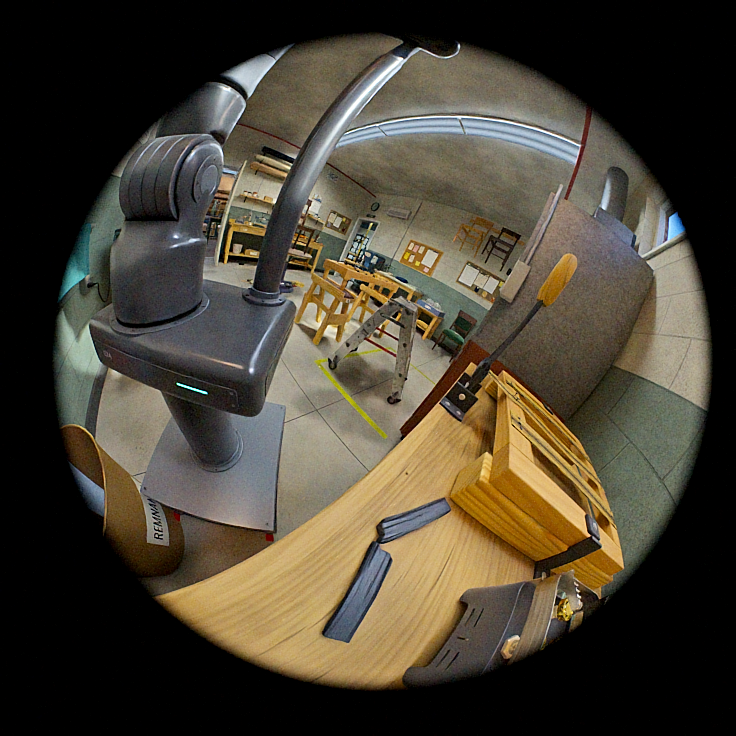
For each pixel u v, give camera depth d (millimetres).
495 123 511
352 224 4539
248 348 175
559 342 569
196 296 159
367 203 4166
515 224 2174
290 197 186
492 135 681
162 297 102
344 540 91
